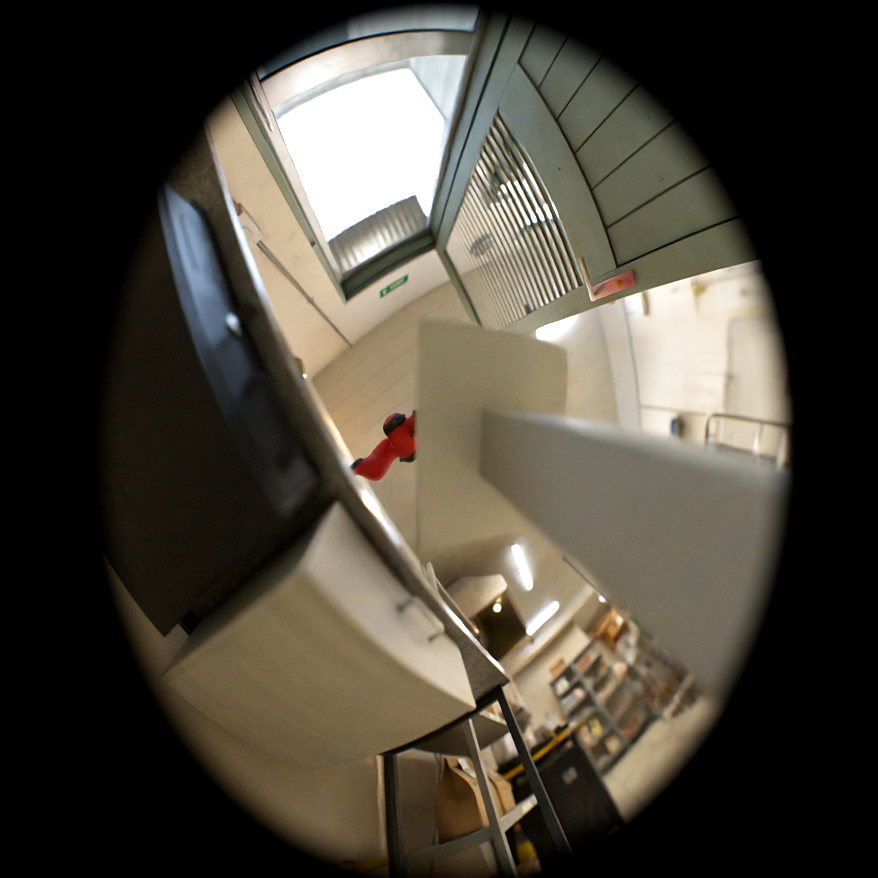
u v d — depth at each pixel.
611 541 0.105
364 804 0.289
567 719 2.548
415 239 1.203
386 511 2.400
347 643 0.168
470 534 0.362
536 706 3.105
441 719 0.251
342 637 0.165
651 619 0.069
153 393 0.090
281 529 0.253
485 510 0.361
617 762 1.382
